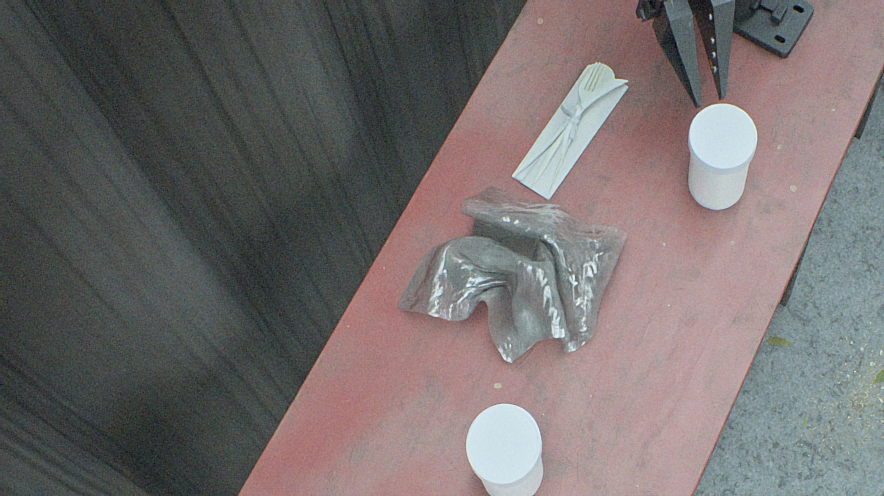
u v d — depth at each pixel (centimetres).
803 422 182.7
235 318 116.7
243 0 97.8
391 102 143.6
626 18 120.8
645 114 116.5
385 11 129.8
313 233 134.5
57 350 102.1
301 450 104.9
